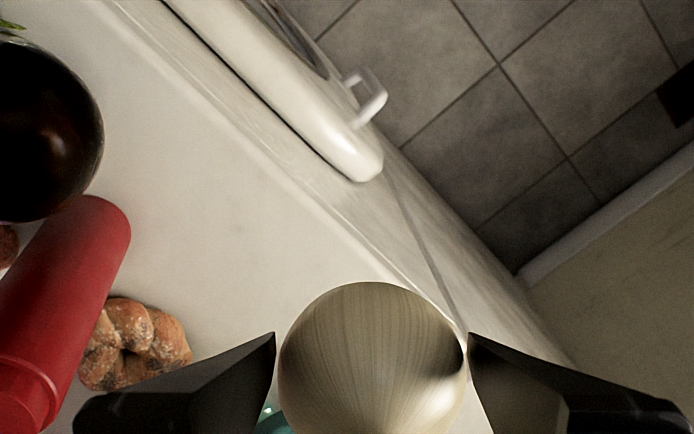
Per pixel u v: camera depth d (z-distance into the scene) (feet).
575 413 0.428
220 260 1.372
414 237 2.374
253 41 1.578
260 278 1.411
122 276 1.358
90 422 0.444
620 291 4.397
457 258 2.827
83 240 1.095
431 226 2.867
